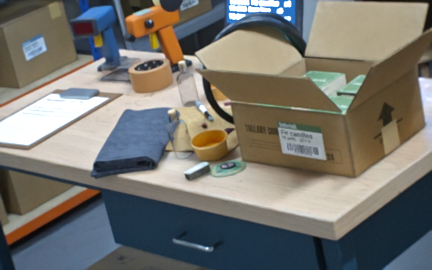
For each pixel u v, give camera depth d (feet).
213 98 7.525
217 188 6.935
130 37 8.946
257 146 7.094
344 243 6.424
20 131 8.622
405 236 7.074
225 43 7.317
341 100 6.881
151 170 7.418
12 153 8.284
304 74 7.455
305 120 6.726
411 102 6.999
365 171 6.715
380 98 6.753
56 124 8.597
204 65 7.148
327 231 6.279
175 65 9.236
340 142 6.612
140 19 8.947
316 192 6.590
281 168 7.010
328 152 6.708
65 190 14.363
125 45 14.400
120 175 7.456
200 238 7.242
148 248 7.695
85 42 15.628
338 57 7.391
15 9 14.019
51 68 13.985
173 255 7.526
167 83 8.914
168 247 7.528
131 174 7.427
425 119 7.245
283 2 8.242
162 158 7.570
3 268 9.323
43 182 14.099
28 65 13.715
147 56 9.793
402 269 11.501
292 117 6.787
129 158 7.418
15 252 13.801
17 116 8.969
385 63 6.394
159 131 7.780
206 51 7.209
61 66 14.100
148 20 8.949
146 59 9.718
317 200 6.490
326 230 6.281
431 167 6.833
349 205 6.346
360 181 6.603
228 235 7.029
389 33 7.173
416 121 7.063
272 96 6.717
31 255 13.628
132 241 7.795
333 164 6.723
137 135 7.733
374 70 6.322
